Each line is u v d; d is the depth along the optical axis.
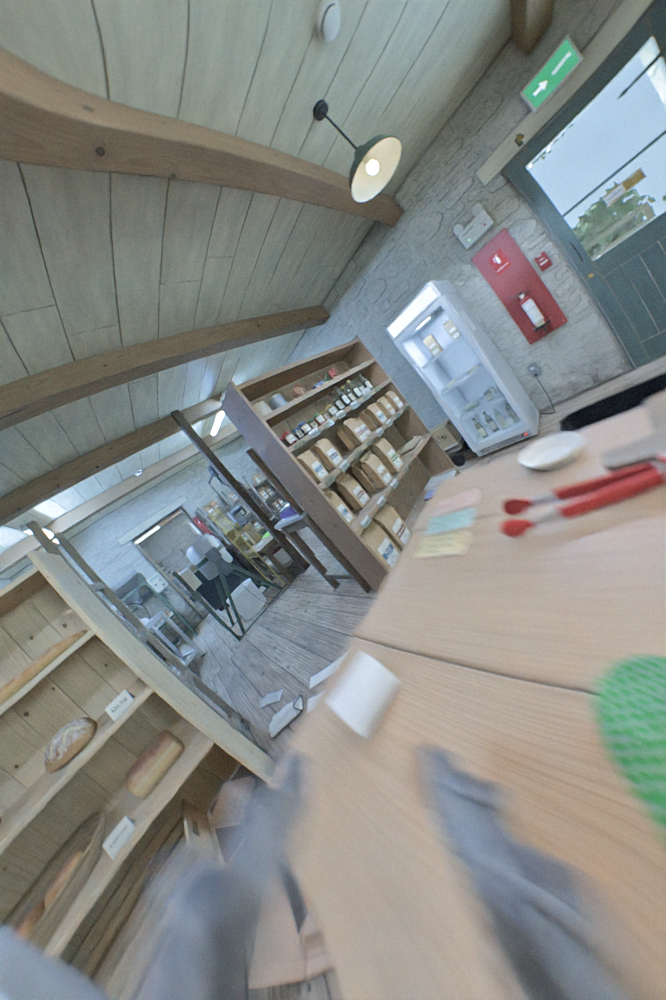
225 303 2.199
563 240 1.875
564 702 0.153
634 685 0.134
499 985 0.084
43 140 0.604
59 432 2.004
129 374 1.829
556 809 0.113
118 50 0.644
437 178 2.081
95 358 1.669
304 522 2.032
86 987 0.174
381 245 2.645
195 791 1.012
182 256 1.534
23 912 0.644
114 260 1.255
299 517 1.974
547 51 1.336
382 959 0.101
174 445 4.102
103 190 0.950
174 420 3.194
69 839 0.729
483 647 0.225
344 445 2.373
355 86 1.206
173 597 4.588
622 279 1.804
